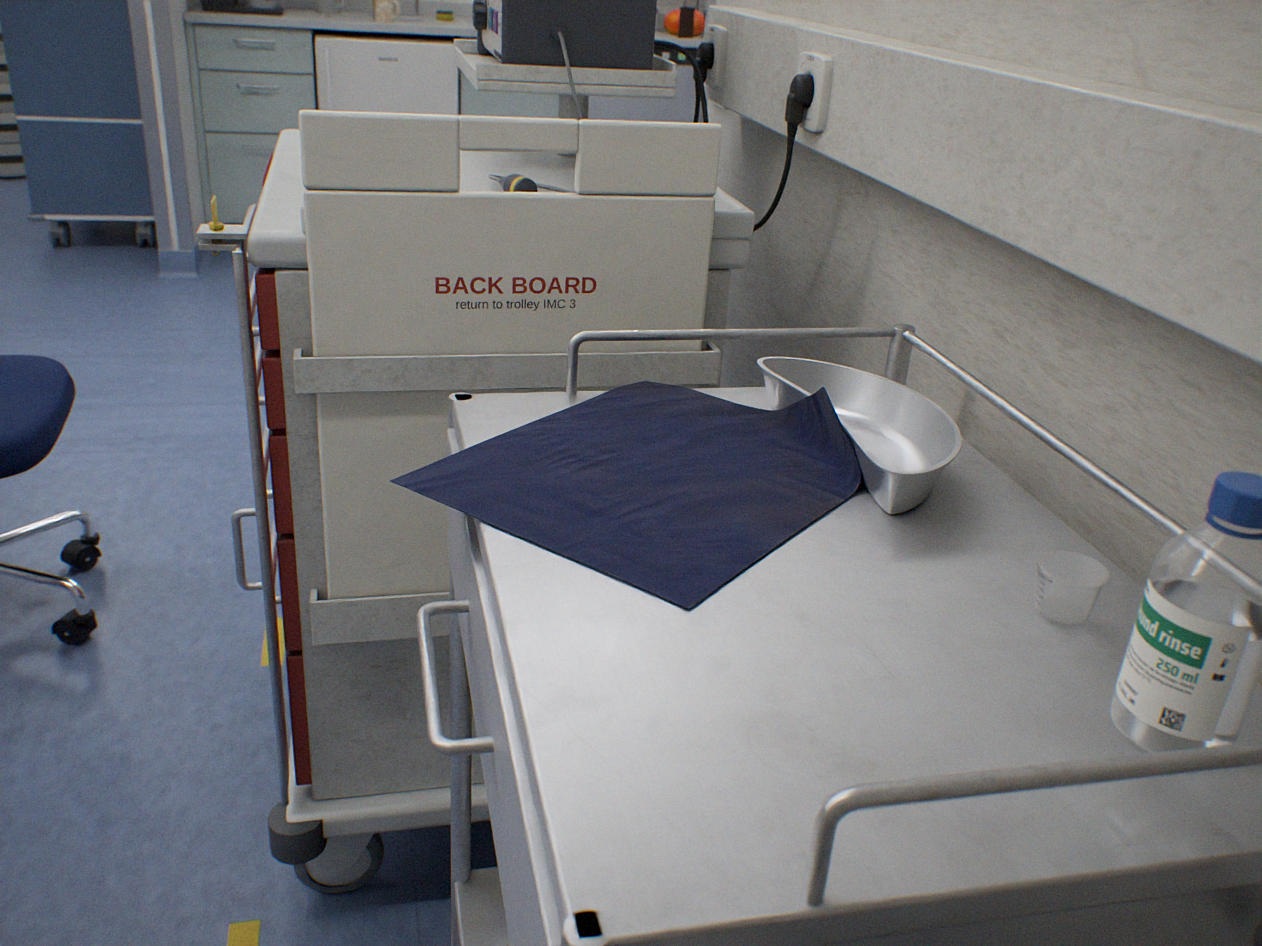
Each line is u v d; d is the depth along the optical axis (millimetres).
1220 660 557
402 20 4576
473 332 1207
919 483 818
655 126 1156
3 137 5419
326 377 1183
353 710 1409
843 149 1245
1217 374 797
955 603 723
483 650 727
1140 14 861
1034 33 994
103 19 4096
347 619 1313
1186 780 578
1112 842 533
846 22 1369
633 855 506
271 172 1412
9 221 4781
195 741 1855
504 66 1419
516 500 812
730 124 1806
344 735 1423
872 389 984
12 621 2133
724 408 1003
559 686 616
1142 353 872
